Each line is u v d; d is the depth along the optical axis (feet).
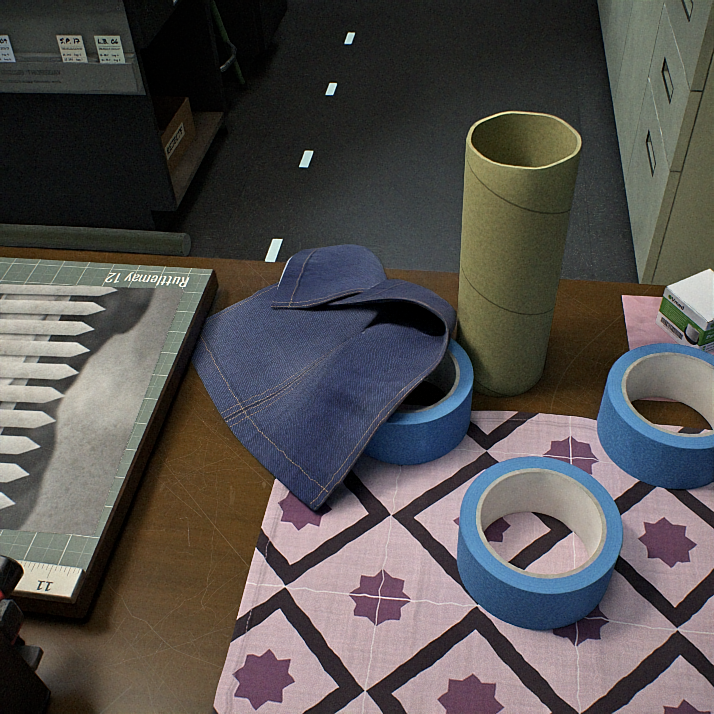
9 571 1.514
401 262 6.368
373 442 1.963
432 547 1.828
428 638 1.679
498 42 9.002
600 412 2.001
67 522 1.809
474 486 1.750
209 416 2.141
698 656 1.620
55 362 2.170
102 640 1.713
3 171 6.402
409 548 1.830
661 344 2.019
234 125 7.991
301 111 8.118
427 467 1.985
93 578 1.746
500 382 2.095
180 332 2.230
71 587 1.666
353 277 2.413
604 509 1.692
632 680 1.593
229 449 2.060
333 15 9.728
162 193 6.328
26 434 1.997
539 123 1.803
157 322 2.261
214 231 6.776
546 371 2.194
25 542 1.779
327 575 1.794
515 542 1.828
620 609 1.701
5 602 1.449
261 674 1.636
